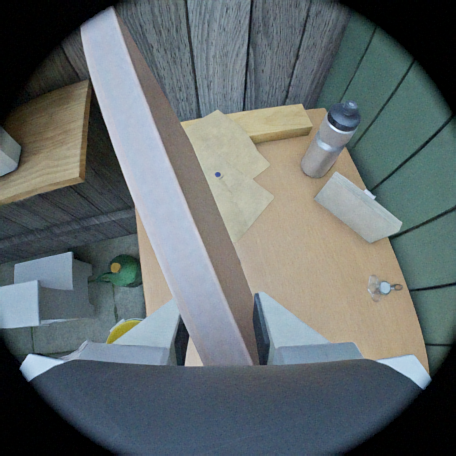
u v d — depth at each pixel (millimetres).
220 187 556
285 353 61
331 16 437
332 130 421
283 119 589
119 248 1404
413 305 481
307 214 539
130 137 76
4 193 365
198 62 506
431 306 426
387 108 443
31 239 1048
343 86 563
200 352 78
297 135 608
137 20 380
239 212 536
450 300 372
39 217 963
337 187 458
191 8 384
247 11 411
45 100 446
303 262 500
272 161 588
